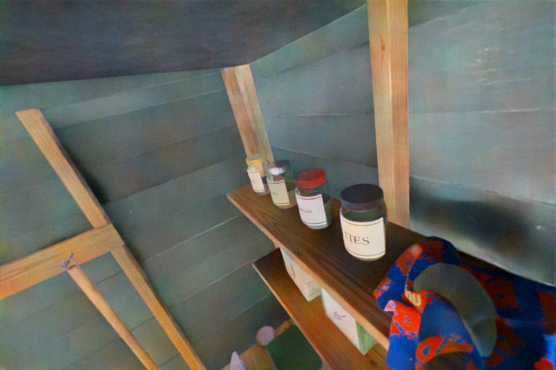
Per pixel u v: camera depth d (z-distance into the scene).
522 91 0.269
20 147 0.603
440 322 0.213
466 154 0.346
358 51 0.427
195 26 0.367
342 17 0.431
